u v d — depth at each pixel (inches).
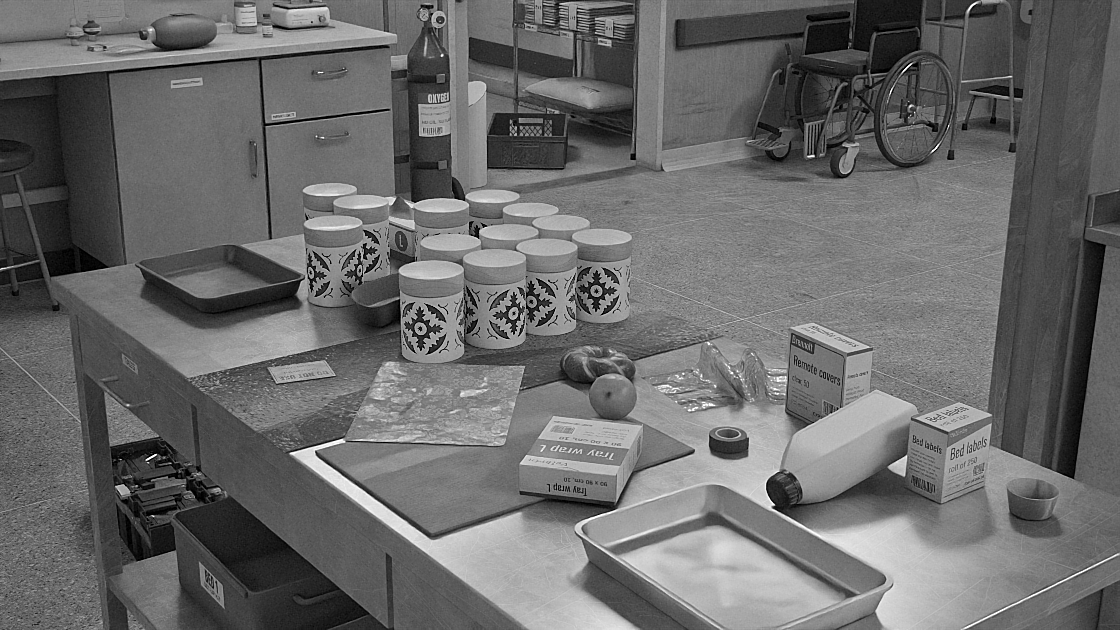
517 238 96.71
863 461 72.64
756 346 194.16
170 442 94.09
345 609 103.85
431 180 238.59
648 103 287.14
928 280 222.50
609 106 310.07
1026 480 72.25
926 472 72.53
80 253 220.09
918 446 72.62
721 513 70.43
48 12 210.35
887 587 61.25
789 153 305.66
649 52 283.94
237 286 104.10
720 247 238.60
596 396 80.22
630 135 297.21
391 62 237.22
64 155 216.01
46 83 211.97
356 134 220.04
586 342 93.83
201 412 88.75
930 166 295.32
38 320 201.69
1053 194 121.36
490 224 106.39
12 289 211.30
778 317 205.48
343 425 80.79
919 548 67.85
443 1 249.77
